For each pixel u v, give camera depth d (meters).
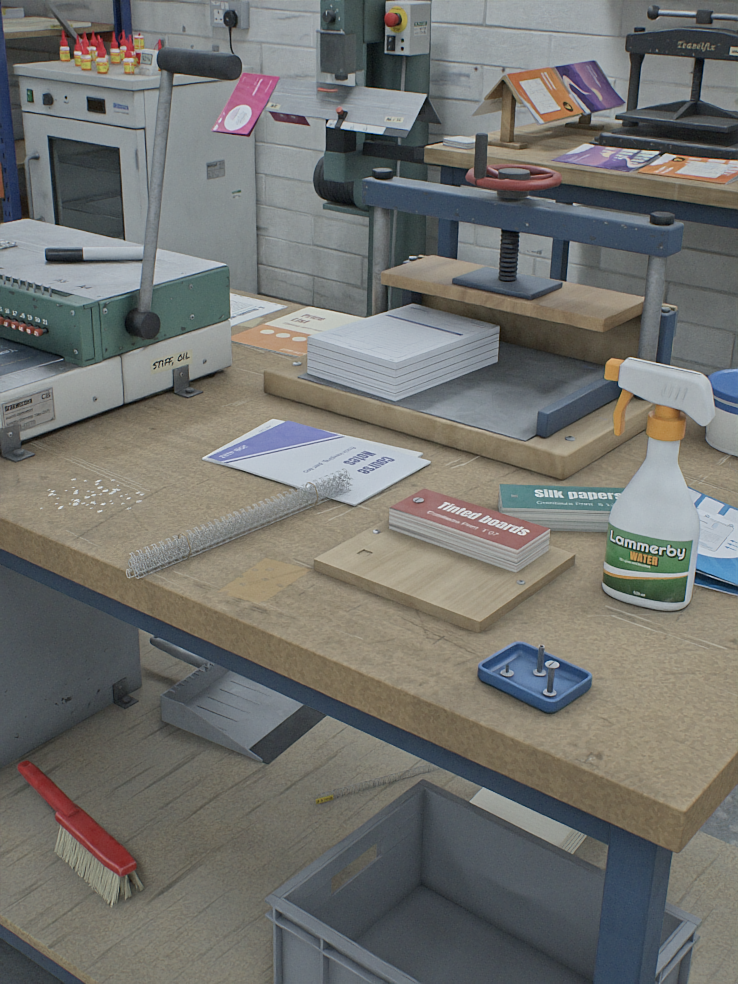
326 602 1.198
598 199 3.066
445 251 3.377
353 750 2.053
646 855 1.005
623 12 3.632
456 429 1.529
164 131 1.533
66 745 2.054
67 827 1.788
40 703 2.027
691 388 1.113
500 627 1.162
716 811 2.279
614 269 3.901
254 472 1.458
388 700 1.083
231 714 2.132
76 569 1.299
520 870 1.626
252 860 1.815
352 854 1.597
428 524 1.280
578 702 1.055
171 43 4.700
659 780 0.963
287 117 4.046
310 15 4.286
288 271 4.709
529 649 1.108
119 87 4.080
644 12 3.595
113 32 4.767
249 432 1.573
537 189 1.586
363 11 3.661
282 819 1.896
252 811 1.912
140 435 1.564
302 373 1.682
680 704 1.055
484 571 1.233
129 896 1.744
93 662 2.098
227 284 1.723
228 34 4.524
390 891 1.697
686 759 0.987
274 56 4.431
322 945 1.458
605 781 0.967
